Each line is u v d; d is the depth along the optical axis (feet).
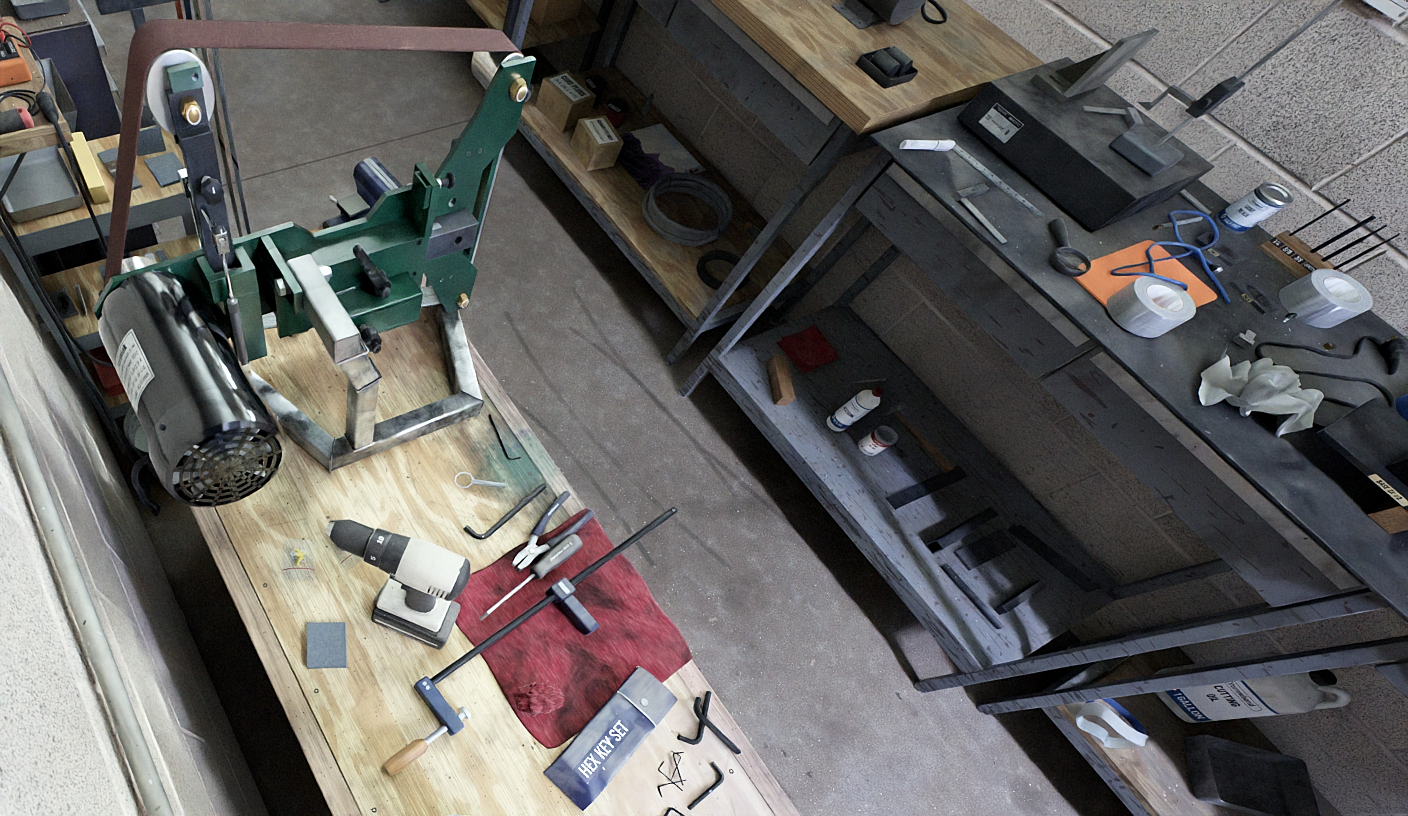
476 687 2.813
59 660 1.735
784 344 6.731
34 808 1.188
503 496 3.188
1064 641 6.484
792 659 6.199
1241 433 3.719
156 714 2.675
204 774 3.151
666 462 6.963
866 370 6.700
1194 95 4.497
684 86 7.807
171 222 7.773
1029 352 4.331
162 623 4.206
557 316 7.645
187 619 5.920
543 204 8.360
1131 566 5.888
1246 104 4.324
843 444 6.312
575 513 3.183
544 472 3.260
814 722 5.976
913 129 4.597
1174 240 4.337
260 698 5.695
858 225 6.528
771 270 7.161
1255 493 3.633
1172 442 3.897
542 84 7.694
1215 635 4.086
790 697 6.052
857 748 5.912
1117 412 4.062
